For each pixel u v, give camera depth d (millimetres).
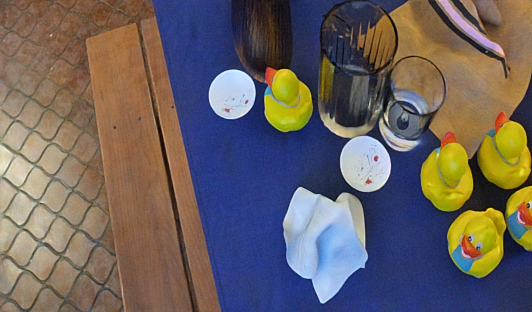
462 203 714
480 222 655
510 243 725
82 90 1780
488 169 737
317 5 912
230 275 724
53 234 1570
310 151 797
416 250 727
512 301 692
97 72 1244
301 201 735
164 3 928
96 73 1243
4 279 1519
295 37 885
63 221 1586
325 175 779
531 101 816
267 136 810
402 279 711
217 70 864
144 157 1146
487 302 693
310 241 671
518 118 805
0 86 1802
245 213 760
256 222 754
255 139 809
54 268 1529
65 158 1677
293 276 720
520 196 711
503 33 865
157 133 1170
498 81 795
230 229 751
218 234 749
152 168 1134
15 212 1605
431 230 738
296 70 858
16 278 1519
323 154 794
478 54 829
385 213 751
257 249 738
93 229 1572
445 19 840
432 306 695
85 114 1740
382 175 750
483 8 848
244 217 758
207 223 756
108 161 1146
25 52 1858
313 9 909
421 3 880
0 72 1827
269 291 713
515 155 714
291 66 862
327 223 662
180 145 1154
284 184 776
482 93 793
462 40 839
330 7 909
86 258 1536
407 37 860
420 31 879
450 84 821
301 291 711
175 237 1068
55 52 1852
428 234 736
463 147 773
